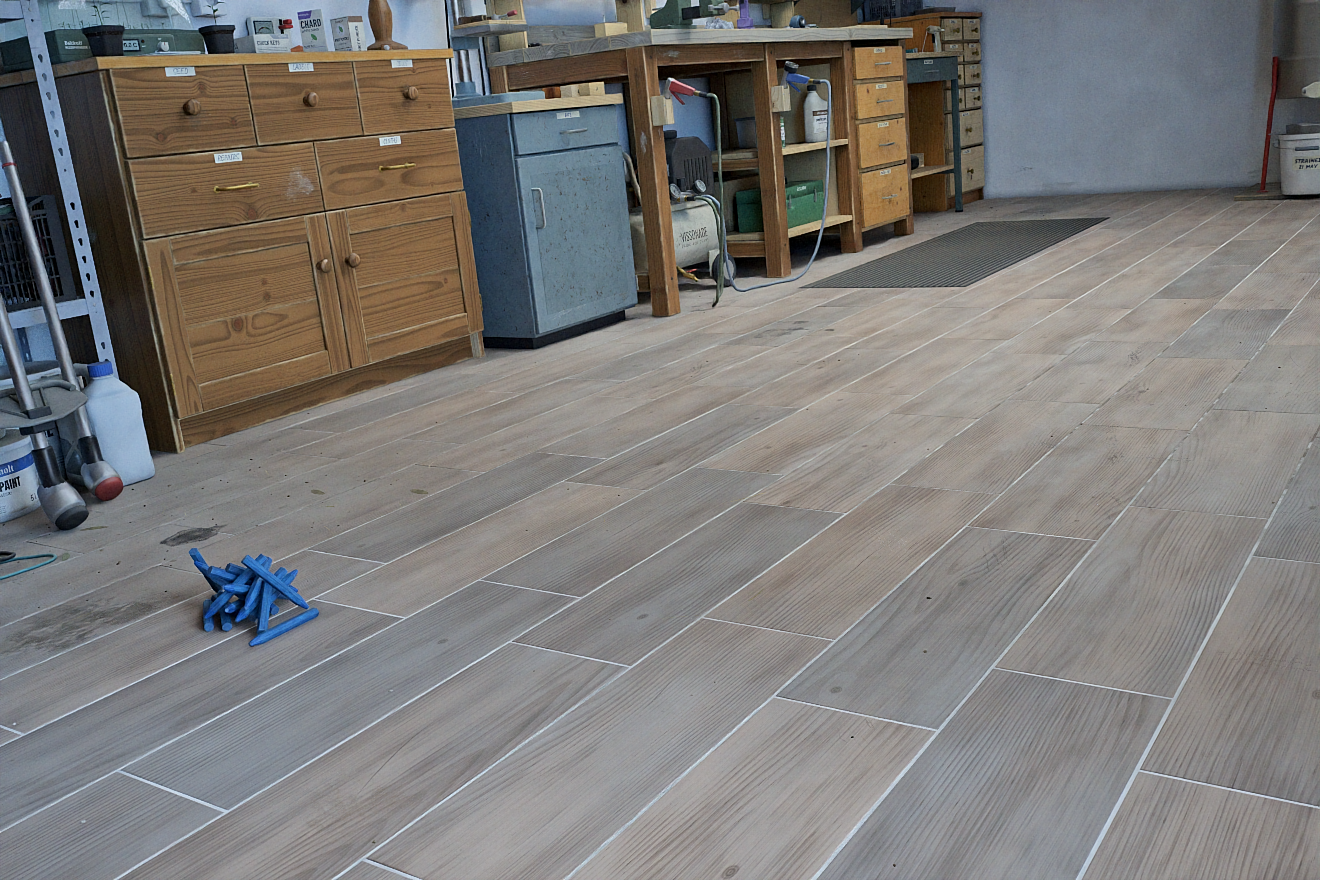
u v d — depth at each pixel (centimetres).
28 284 260.9
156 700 155.3
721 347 345.2
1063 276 405.9
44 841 125.0
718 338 359.0
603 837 115.8
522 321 368.3
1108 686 134.4
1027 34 659.7
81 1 302.9
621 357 345.8
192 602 188.4
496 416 289.9
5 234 257.1
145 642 174.5
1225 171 623.8
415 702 147.4
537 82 412.4
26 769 140.7
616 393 301.2
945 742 126.4
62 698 158.7
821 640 153.0
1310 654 136.9
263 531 220.1
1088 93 650.4
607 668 151.3
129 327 282.3
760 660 149.2
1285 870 101.3
